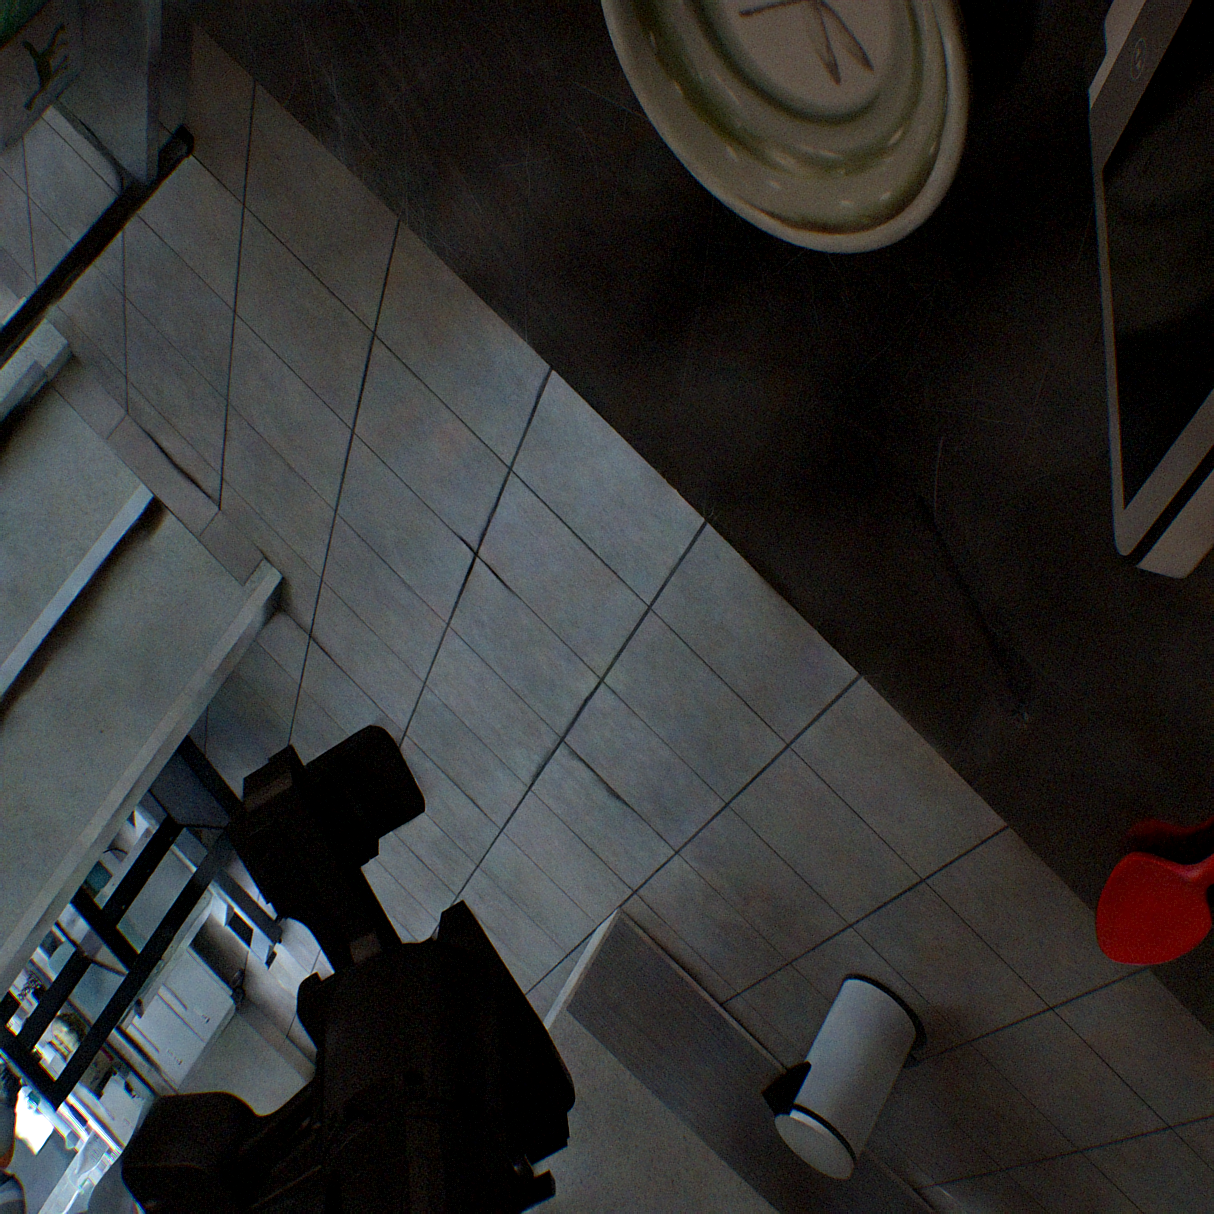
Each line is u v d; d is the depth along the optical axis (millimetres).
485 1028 459
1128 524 238
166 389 3204
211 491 3400
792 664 2326
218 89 2326
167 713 3268
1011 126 324
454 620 2998
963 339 374
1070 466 377
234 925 5862
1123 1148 2626
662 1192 3206
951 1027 2751
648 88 356
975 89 324
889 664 482
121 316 3118
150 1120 468
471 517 2685
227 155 2435
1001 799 488
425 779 3674
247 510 3331
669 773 2822
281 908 469
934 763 2247
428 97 448
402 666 3318
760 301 414
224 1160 448
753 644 2361
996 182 337
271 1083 7231
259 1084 7213
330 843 465
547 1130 516
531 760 3190
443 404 2501
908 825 2404
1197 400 218
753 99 354
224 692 4303
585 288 460
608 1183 3180
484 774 3409
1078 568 398
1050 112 315
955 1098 2934
